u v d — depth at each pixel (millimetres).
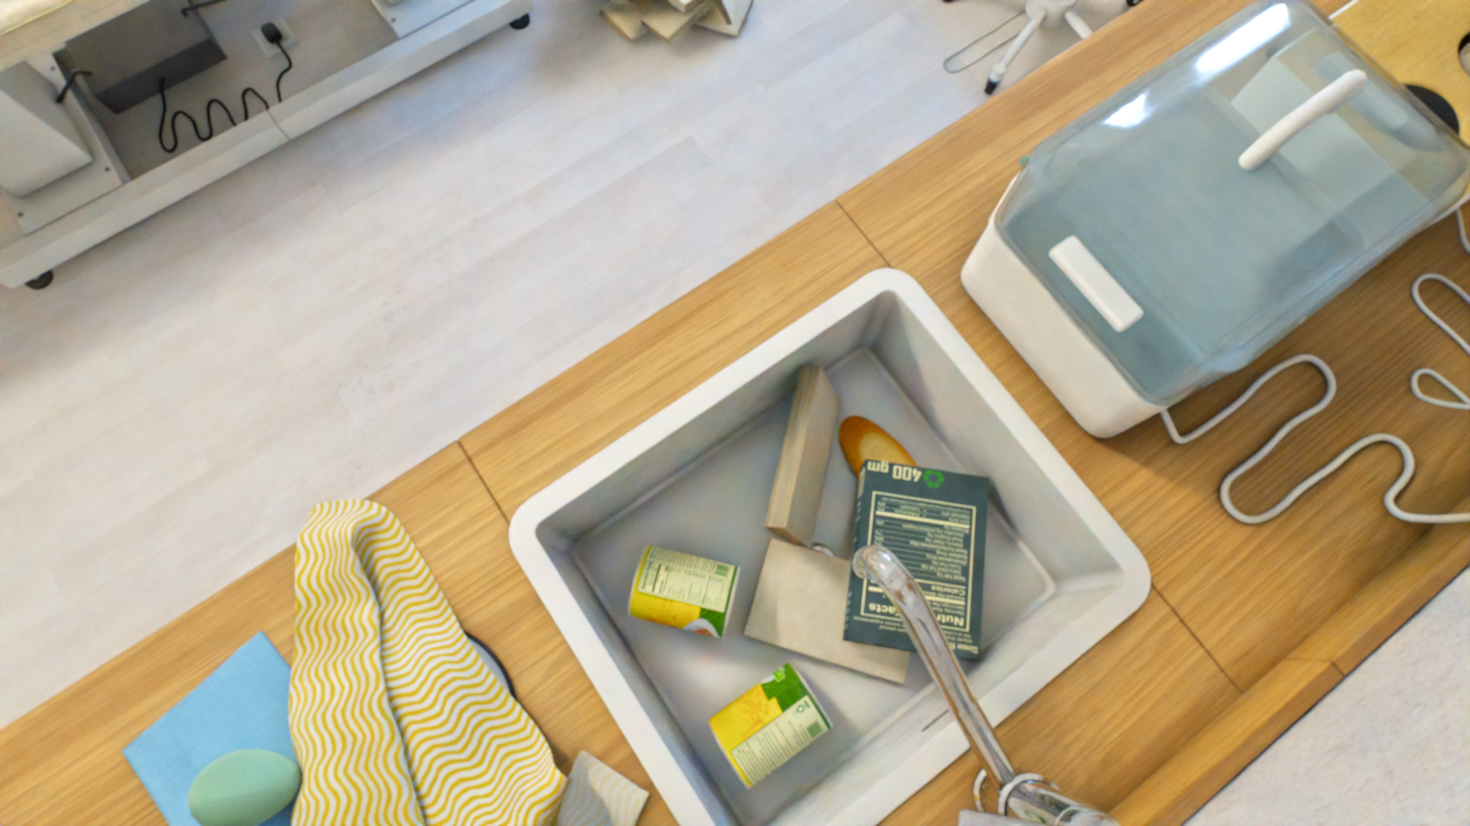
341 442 1658
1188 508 731
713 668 838
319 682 651
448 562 708
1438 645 592
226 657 682
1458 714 511
